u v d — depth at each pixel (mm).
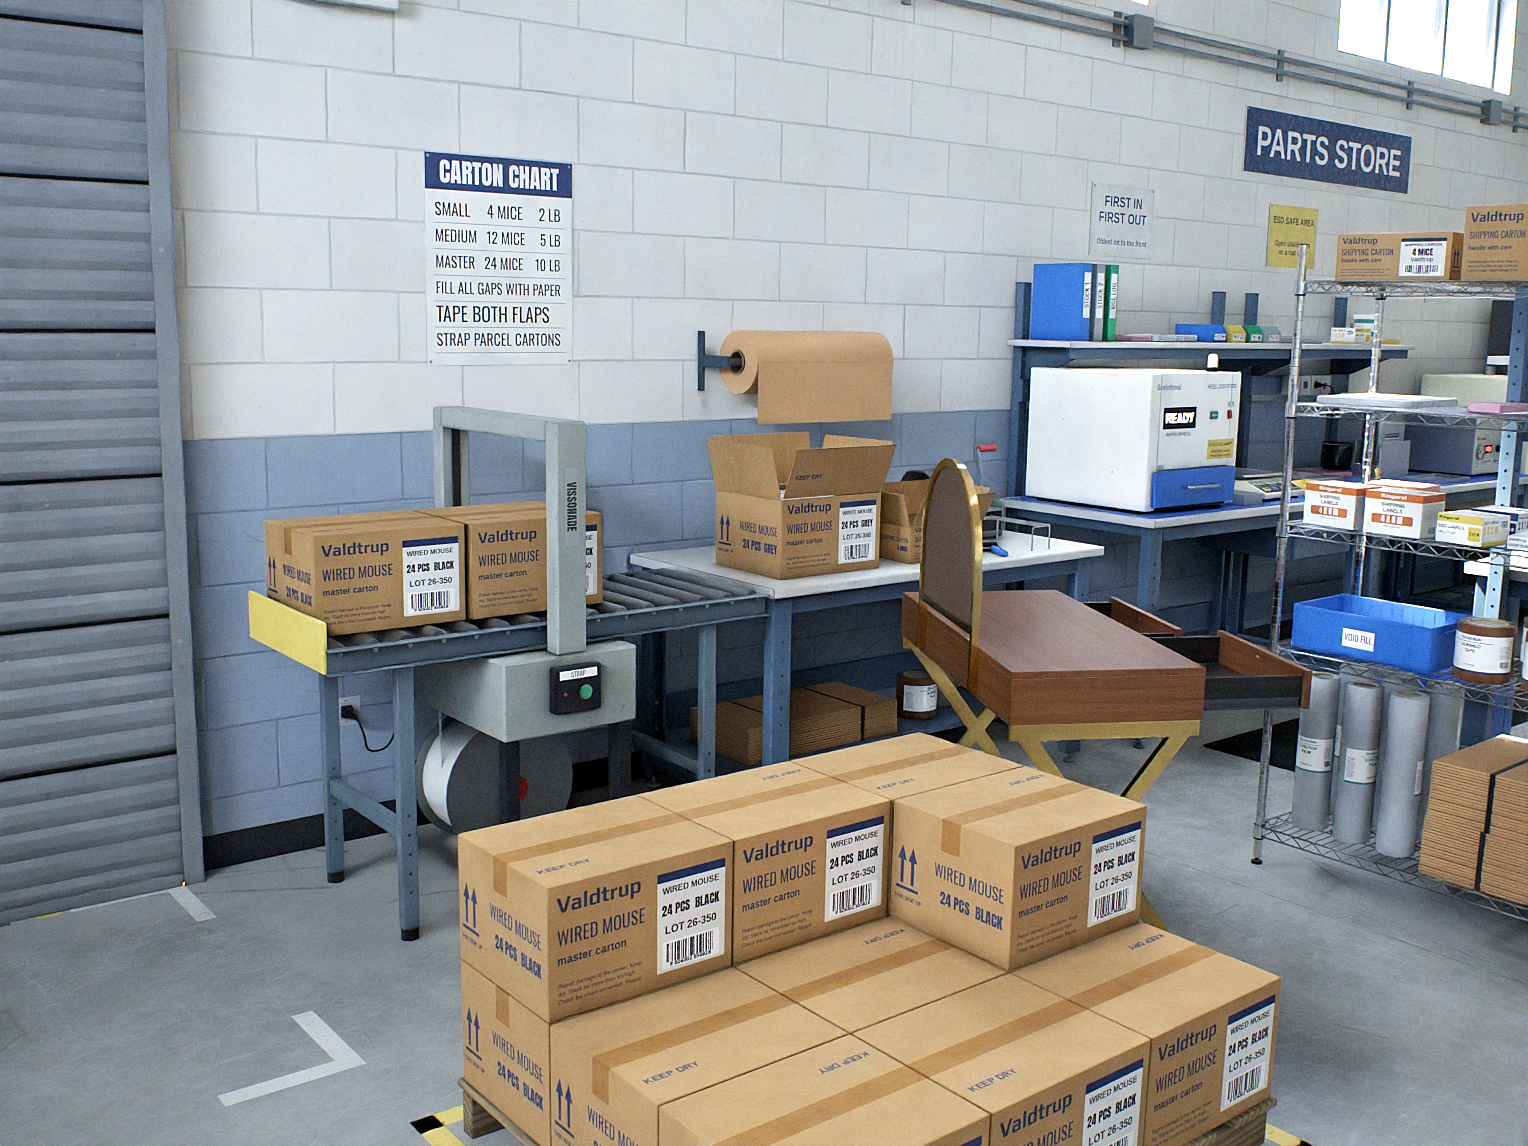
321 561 3525
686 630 5099
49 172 3622
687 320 4917
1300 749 4279
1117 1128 2505
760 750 4776
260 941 3690
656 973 2680
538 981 2559
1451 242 3852
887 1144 2190
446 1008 3357
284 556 3663
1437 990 3523
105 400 3763
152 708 3932
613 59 4600
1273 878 4236
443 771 4077
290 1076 3038
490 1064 2740
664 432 4924
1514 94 8222
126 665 3873
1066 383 5621
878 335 5192
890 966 2800
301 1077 3035
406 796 3657
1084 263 5569
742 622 5250
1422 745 4027
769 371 4840
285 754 4253
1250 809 4842
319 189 4080
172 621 3913
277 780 4249
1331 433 7389
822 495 4483
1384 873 4284
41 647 3733
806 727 4888
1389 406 3953
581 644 3808
